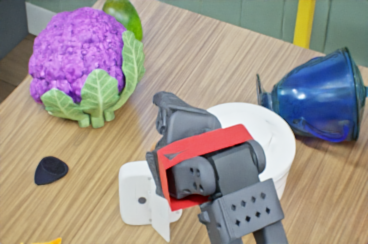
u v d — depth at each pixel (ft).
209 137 2.113
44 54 3.362
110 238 3.106
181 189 2.053
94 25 3.367
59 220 3.165
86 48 3.321
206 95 3.689
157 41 3.961
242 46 3.943
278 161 2.960
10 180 3.309
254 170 2.007
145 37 3.982
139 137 3.493
